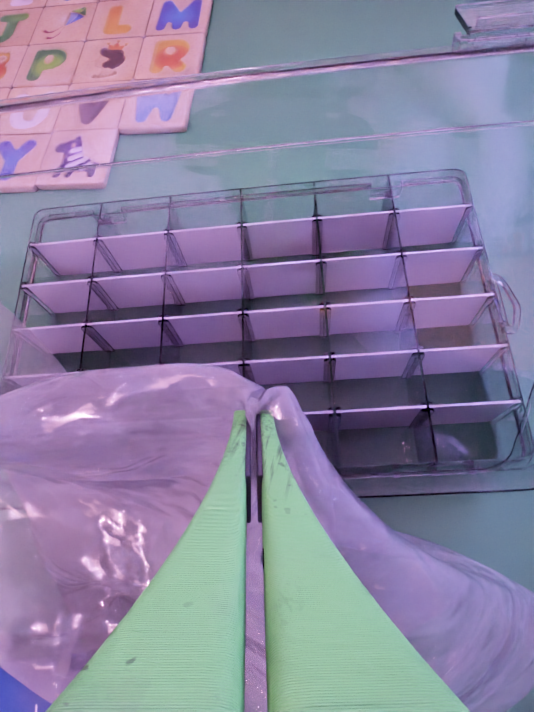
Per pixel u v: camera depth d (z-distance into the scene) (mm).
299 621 71
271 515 95
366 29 397
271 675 65
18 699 170
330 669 64
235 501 99
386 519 250
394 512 251
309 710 59
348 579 79
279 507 97
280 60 394
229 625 71
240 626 72
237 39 410
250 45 405
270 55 397
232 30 416
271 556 85
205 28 410
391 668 64
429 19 394
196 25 415
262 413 136
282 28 409
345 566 82
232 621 72
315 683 62
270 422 131
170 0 431
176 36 409
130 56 406
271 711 61
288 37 404
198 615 72
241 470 109
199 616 72
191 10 424
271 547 87
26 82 407
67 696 61
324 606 74
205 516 94
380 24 398
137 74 395
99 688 61
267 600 77
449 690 62
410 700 60
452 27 387
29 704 169
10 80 411
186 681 62
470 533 243
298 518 93
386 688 61
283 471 109
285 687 62
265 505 98
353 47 390
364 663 65
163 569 81
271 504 98
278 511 95
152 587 78
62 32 429
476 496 249
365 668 64
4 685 172
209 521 93
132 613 73
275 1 425
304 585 78
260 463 113
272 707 61
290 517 94
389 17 400
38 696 170
